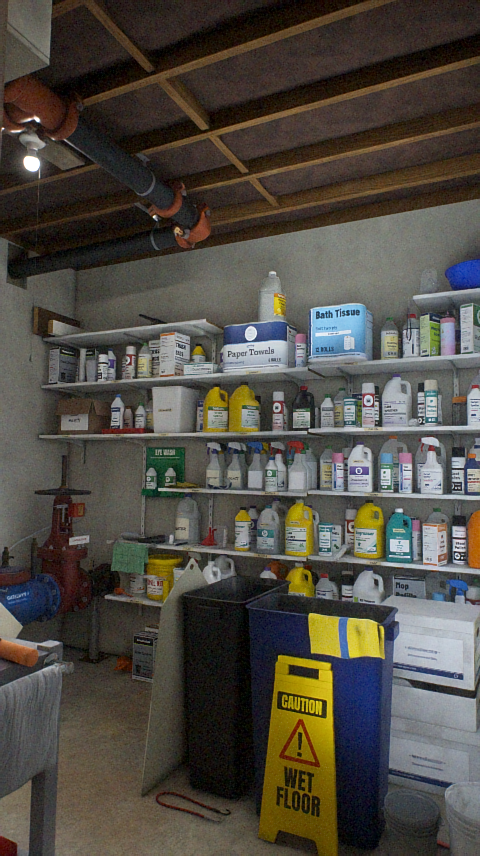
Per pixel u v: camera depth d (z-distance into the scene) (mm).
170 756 2402
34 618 3245
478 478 2729
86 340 3952
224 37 2019
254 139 2627
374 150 2623
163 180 3092
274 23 1933
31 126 2235
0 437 3649
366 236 3326
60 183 3143
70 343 4031
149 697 3198
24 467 3820
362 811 1946
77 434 3793
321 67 2172
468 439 2998
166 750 2369
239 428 3230
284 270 3541
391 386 3024
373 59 2145
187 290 3847
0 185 3075
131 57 2145
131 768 2440
